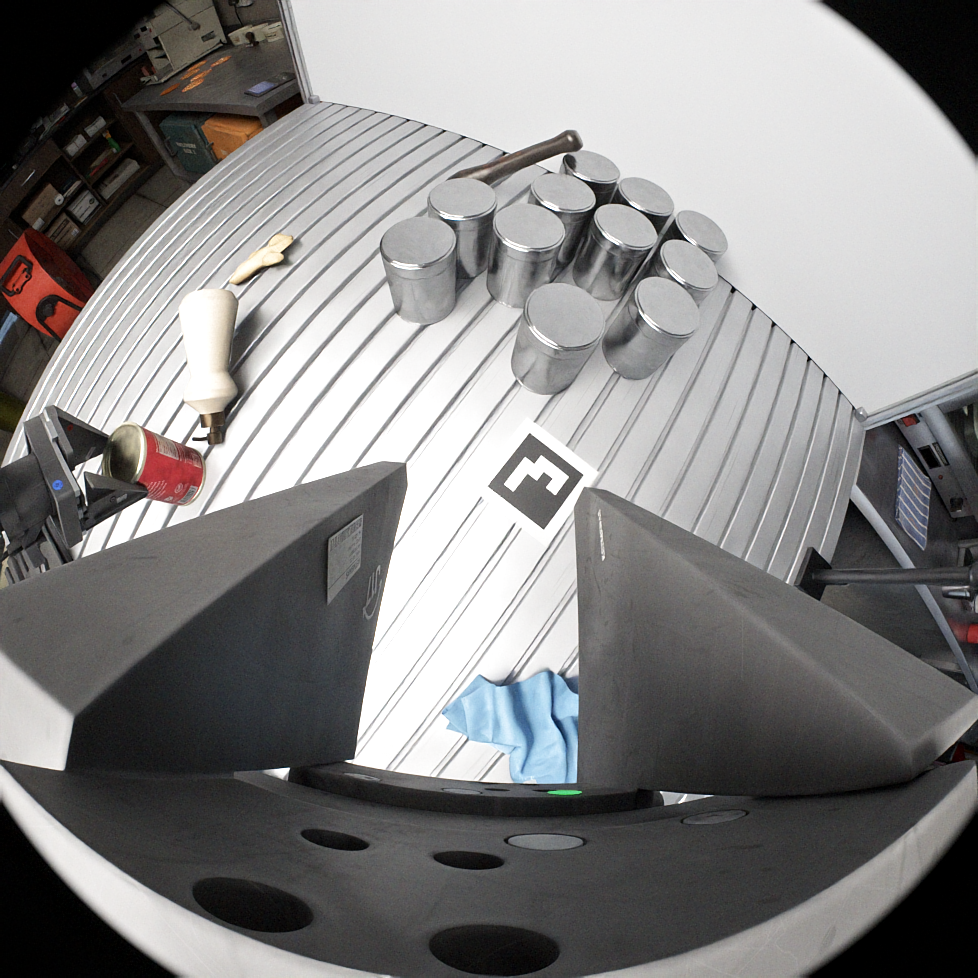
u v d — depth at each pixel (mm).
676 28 187
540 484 411
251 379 405
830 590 954
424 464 405
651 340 355
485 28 281
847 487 450
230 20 600
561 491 412
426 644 376
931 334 269
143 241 430
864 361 399
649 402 437
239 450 392
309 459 397
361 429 406
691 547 57
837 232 288
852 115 152
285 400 405
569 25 240
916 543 518
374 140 493
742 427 445
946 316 231
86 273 1349
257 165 472
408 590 384
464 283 454
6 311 1250
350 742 63
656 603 55
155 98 602
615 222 355
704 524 419
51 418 183
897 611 726
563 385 408
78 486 200
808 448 457
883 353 360
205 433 391
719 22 153
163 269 427
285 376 409
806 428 457
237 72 618
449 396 419
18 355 1220
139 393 390
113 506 250
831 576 374
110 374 390
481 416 418
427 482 403
